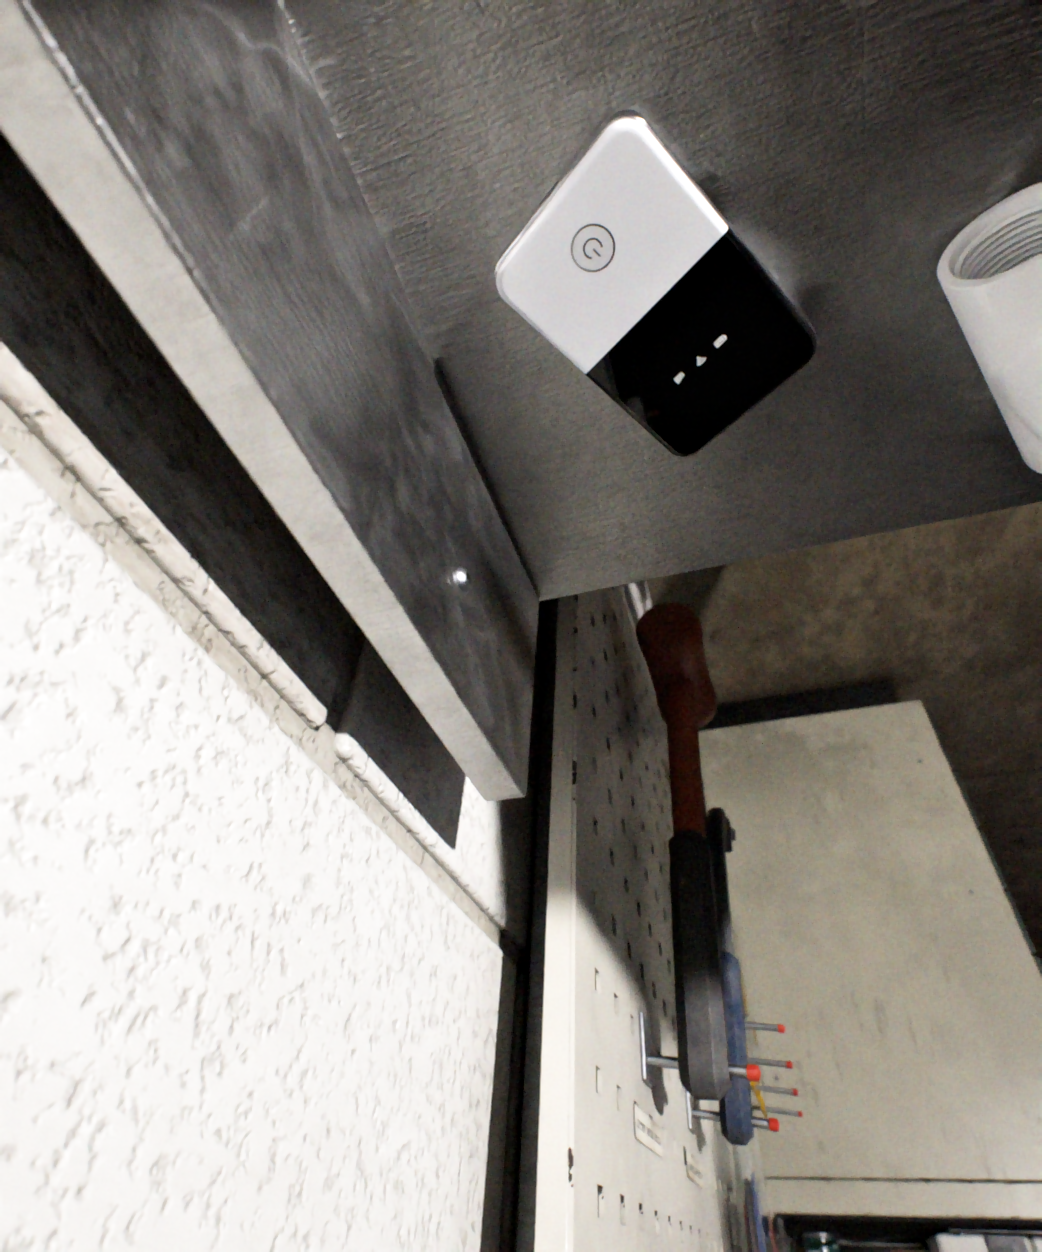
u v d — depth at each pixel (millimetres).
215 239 133
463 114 196
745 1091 493
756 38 182
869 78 187
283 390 147
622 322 223
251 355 138
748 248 210
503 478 285
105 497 158
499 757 240
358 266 197
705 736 1743
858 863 1423
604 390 241
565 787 352
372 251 209
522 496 291
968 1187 1051
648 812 584
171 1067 146
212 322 132
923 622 1567
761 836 1523
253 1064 168
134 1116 136
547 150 201
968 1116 1108
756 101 191
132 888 144
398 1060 230
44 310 149
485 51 186
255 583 202
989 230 208
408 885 257
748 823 1553
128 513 162
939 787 1480
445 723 226
